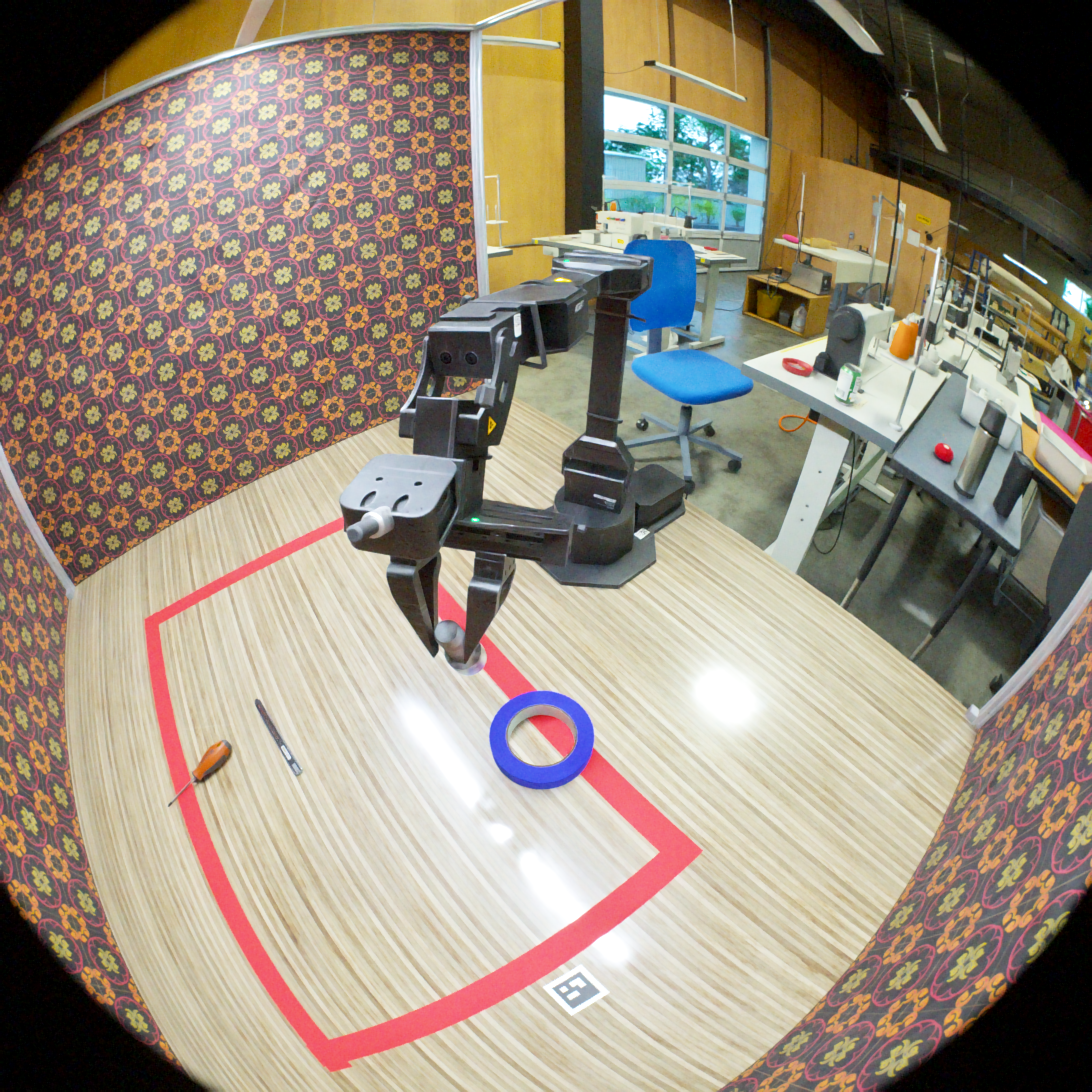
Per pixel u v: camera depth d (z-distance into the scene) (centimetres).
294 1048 20.9
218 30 99.6
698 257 289.9
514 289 32.9
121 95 21.3
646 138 398.8
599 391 62.9
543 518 31.1
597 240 303.3
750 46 354.6
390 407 108.9
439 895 40.1
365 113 61.8
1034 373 353.9
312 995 28.0
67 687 51.4
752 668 60.9
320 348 89.3
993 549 86.2
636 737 54.5
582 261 45.0
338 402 99.2
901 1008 13.1
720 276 582.4
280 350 83.5
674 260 193.5
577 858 43.7
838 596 163.6
